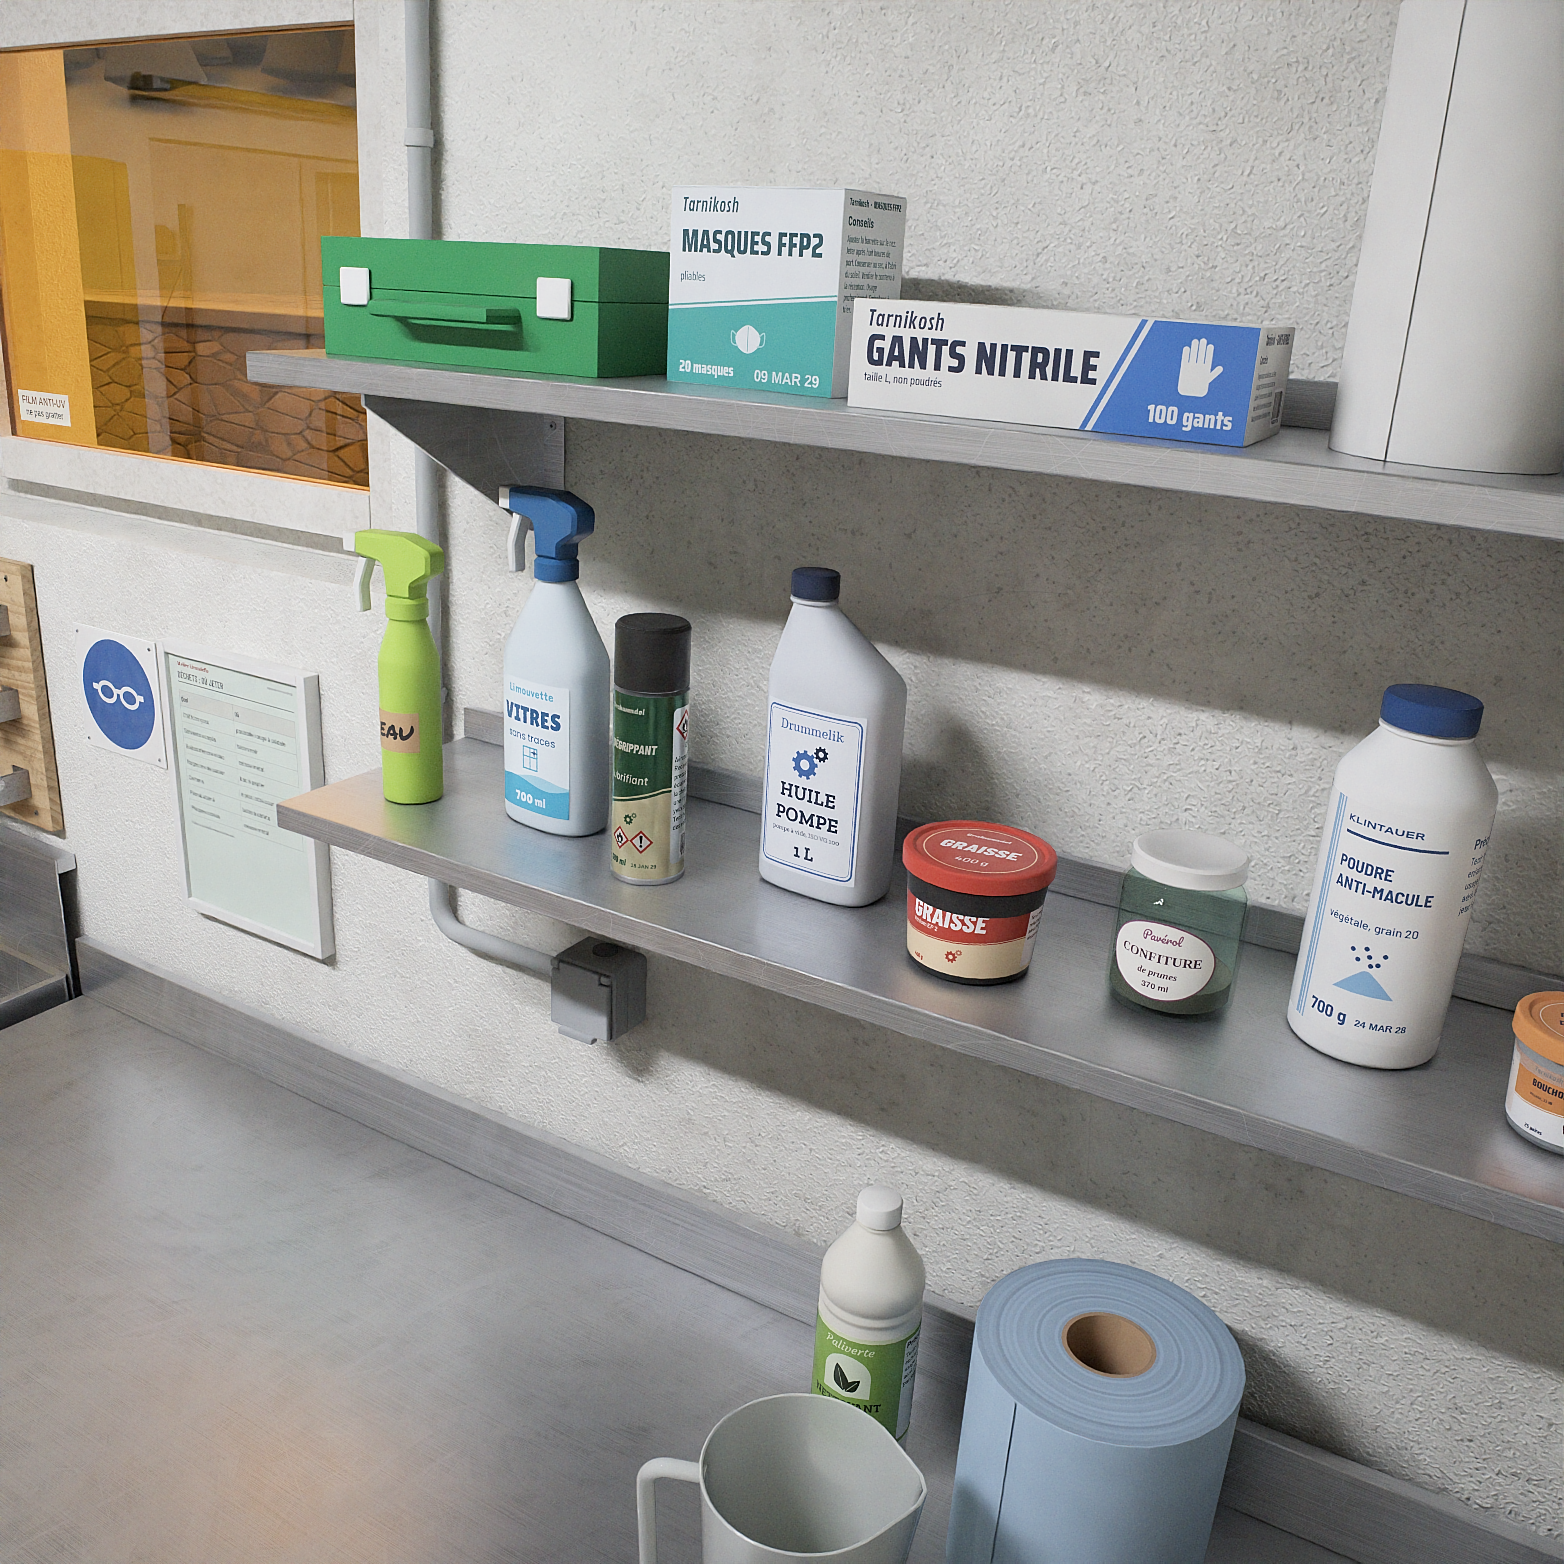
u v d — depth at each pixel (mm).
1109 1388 947
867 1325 1060
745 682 1179
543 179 1146
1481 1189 739
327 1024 1593
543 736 1100
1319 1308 1067
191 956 1694
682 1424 1174
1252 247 892
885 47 975
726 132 1053
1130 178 917
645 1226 1370
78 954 1764
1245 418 733
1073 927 1016
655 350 995
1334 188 858
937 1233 1234
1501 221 663
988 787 1091
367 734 1429
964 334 789
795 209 865
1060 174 939
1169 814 1023
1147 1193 1117
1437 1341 1026
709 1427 1173
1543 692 876
